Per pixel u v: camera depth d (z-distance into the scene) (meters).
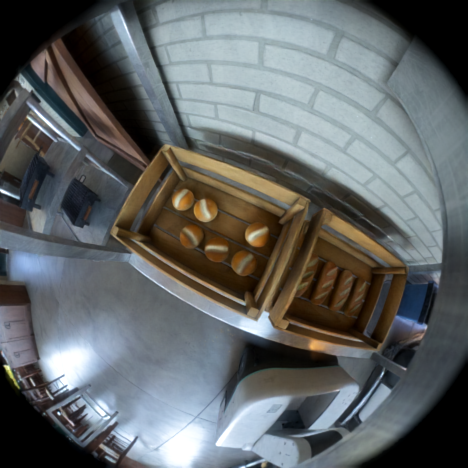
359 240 0.372
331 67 0.125
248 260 0.470
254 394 0.286
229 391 0.558
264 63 0.178
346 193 0.429
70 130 0.898
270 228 0.535
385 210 0.359
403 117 0.109
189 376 0.585
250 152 0.501
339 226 0.374
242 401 0.278
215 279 0.505
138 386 0.540
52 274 0.705
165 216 0.554
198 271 0.511
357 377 0.504
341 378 0.287
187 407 0.513
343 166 0.340
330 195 0.494
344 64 0.105
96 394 0.437
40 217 0.269
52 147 0.368
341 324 0.448
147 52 0.151
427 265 0.317
